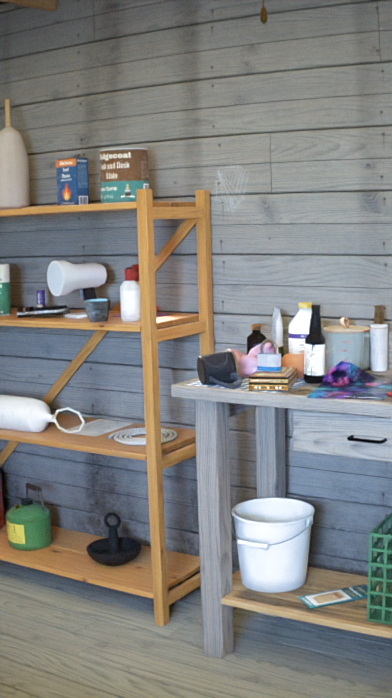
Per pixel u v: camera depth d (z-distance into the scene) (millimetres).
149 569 3307
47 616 3175
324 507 3125
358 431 2434
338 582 2883
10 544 3530
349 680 2662
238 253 3142
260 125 3011
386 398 2419
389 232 2839
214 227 3172
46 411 3337
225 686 2653
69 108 3421
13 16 3499
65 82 3411
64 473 3736
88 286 3231
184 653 2880
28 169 3409
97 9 3277
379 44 2741
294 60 2903
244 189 3084
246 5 2956
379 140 2801
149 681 2694
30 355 3728
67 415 3639
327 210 2938
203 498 2762
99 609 3236
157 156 3246
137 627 3082
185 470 3408
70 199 3254
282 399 2511
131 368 3462
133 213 3342
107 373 3528
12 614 3189
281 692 2604
